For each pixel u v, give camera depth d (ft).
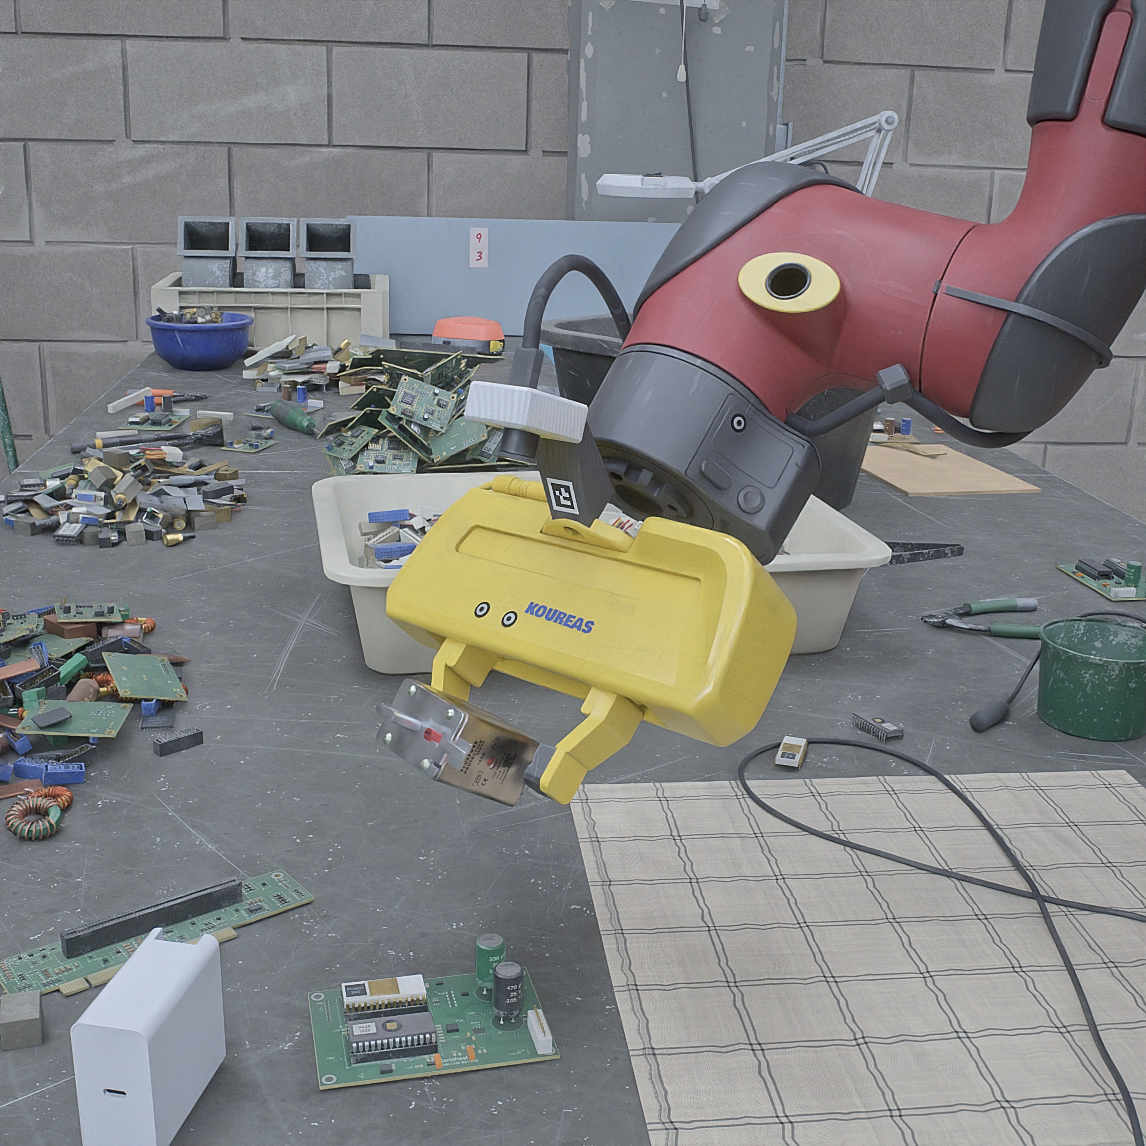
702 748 2.887
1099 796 2.713
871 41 9.237
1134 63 1.730
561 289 8.676
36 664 2.904
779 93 8.923
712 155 8.671
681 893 2.319
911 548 4.330
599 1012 1.999
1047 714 3.048
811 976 2.095
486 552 2.072
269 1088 1.813
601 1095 1.823
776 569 3.235
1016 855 2.475
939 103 9.412
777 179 2.040
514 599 1.972
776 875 2.384
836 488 4.696
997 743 2.954
